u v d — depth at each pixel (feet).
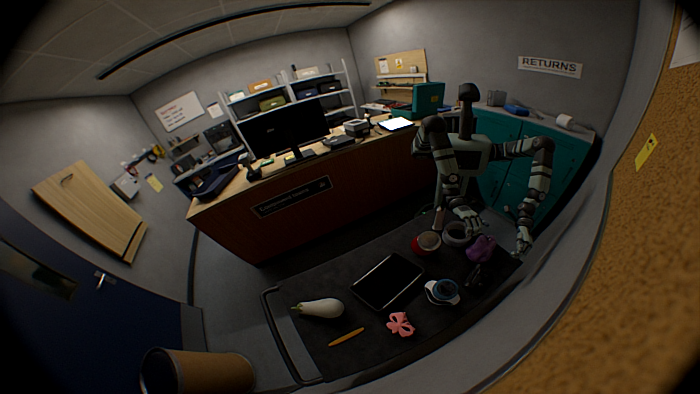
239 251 4.276
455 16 2.973
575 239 0.966
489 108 3.667
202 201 3.444
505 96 3.598
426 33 4.219
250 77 6.781
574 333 0.209
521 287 1.304
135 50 1.680
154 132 5.671
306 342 1.337
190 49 3.566
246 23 3.512
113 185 2.817
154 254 3.667
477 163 2.620
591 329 0.166
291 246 5.106
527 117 2.976
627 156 0.561
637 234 0.231
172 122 5.979
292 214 4.430
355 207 5.345
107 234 2.120
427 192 6.593
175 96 5.340
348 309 1.628
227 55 5.429
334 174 4.306
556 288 0.641
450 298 1.287
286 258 5.256
